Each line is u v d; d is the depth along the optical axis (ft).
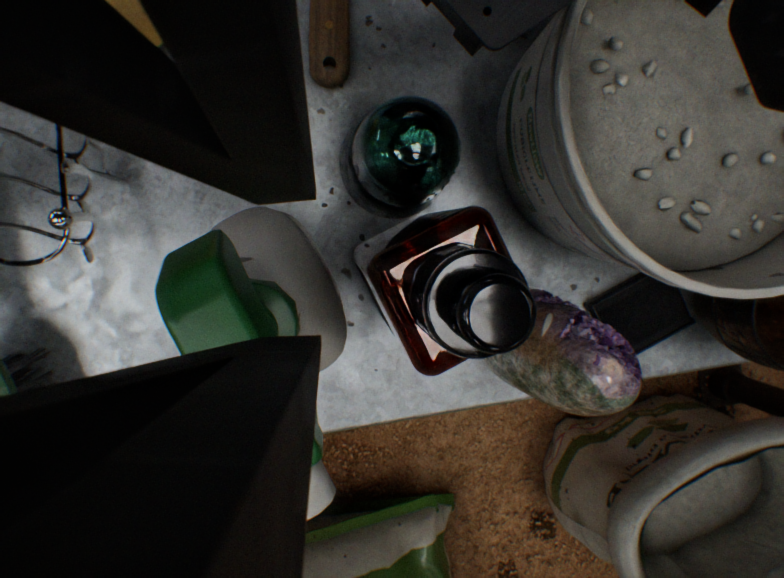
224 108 0.185
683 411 3.126
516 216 1.418
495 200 1.408
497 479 3.540
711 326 1.381
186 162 0.233
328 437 3.410
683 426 2.991
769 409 3.204
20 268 1.300
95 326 1.329
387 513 2.957
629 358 1.017
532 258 1.432
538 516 3.620
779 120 1.125
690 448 2.513
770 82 0.561
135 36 0.193
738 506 3.095
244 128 0.201
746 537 2.909
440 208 1.395
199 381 0.207
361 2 1.333
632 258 0.947
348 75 1.314
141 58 0.194
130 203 1.314
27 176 1.285
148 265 1.330
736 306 1.267
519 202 1.361
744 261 1.146
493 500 3.550
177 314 0.523
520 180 1.256
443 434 3.487
